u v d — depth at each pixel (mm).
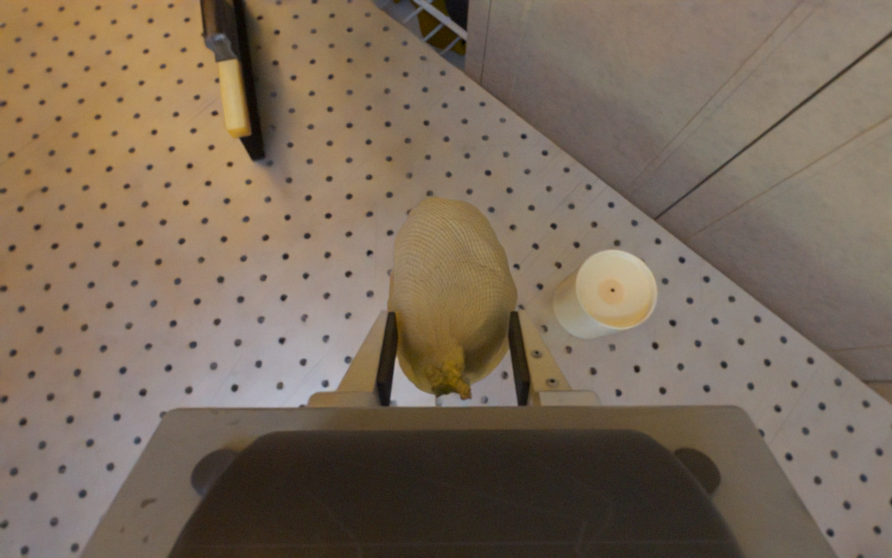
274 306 346
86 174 373
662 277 355
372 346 104
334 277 352
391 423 63
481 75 687
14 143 379
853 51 327
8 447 318
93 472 314
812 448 324
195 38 408
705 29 391
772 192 465
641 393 332
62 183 370
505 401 330
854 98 349
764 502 54
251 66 399
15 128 383
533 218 367
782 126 408
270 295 348
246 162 377
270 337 340
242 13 410
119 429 322
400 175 376
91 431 321
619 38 460
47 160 376
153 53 404
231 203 368
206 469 56
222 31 331
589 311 291
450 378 91
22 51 403
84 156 377
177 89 395
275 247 358
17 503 309
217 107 390
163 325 341
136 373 332
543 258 358
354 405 88
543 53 554
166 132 384
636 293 295
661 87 469
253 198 369
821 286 518
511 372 335
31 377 333
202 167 376
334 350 338
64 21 412
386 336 108
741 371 337
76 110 388
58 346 336
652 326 345
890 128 345
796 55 356
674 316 348
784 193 459
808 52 348
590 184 375
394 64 404
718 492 55
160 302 346
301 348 338
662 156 538
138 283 350
